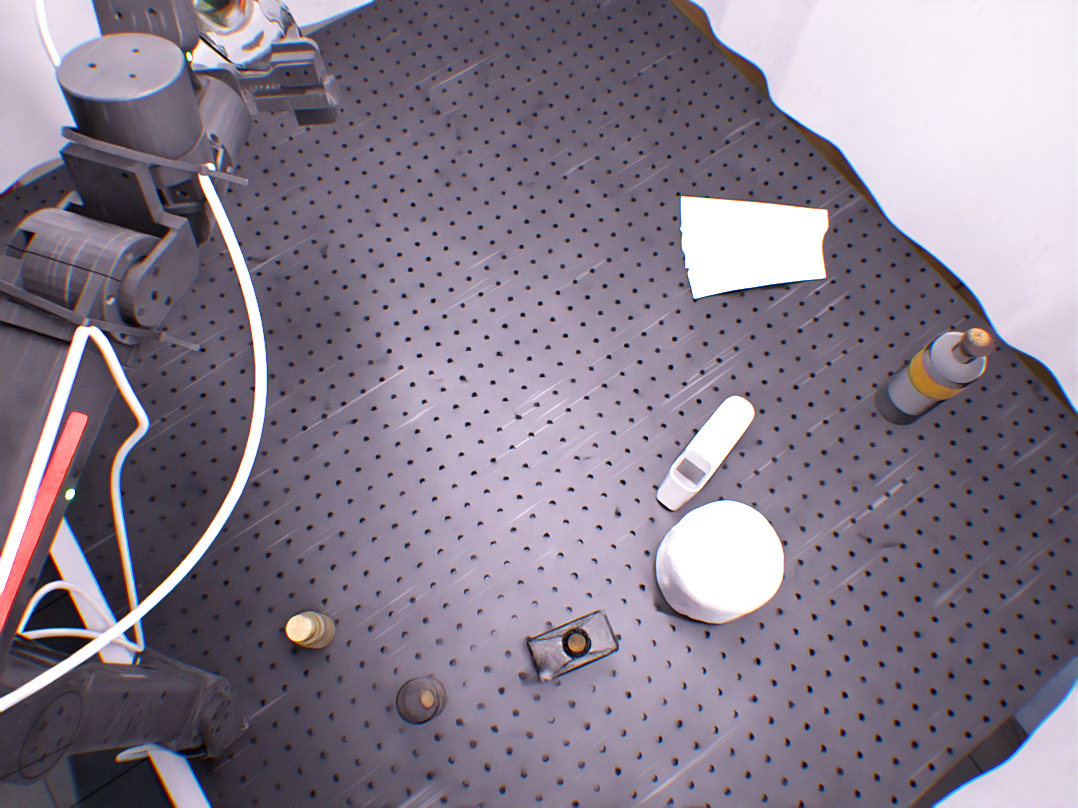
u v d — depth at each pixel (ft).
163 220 1.385
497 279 3.068
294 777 2.474
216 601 2.659
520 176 3.227
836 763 2.482
